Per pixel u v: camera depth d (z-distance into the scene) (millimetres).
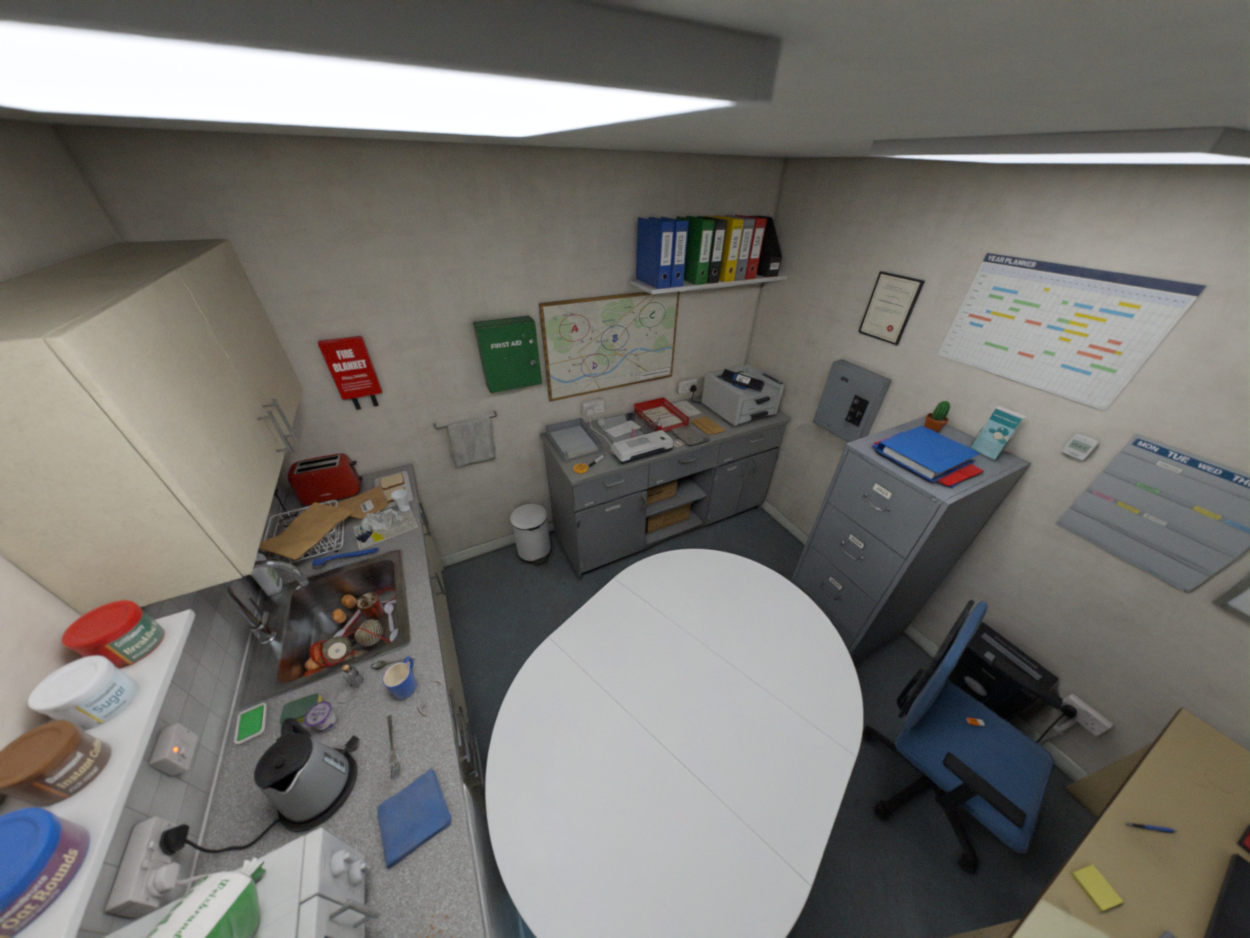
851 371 2340
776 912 1066
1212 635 1458
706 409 2999
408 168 1693
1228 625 1420
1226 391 1302
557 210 2032
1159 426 1442
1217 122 573
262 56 194
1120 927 1078
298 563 1763
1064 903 1111
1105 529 1624
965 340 1883
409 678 1304
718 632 1707
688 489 3065
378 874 1000
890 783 1925
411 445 2327
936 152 926
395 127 582
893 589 1858
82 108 444
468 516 2774
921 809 1848
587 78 228
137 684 846
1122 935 1067
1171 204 1303
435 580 2249
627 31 225
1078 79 349
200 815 1065
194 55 195
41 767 657
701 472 3018
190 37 163
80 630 844
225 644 1349
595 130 970
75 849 630
